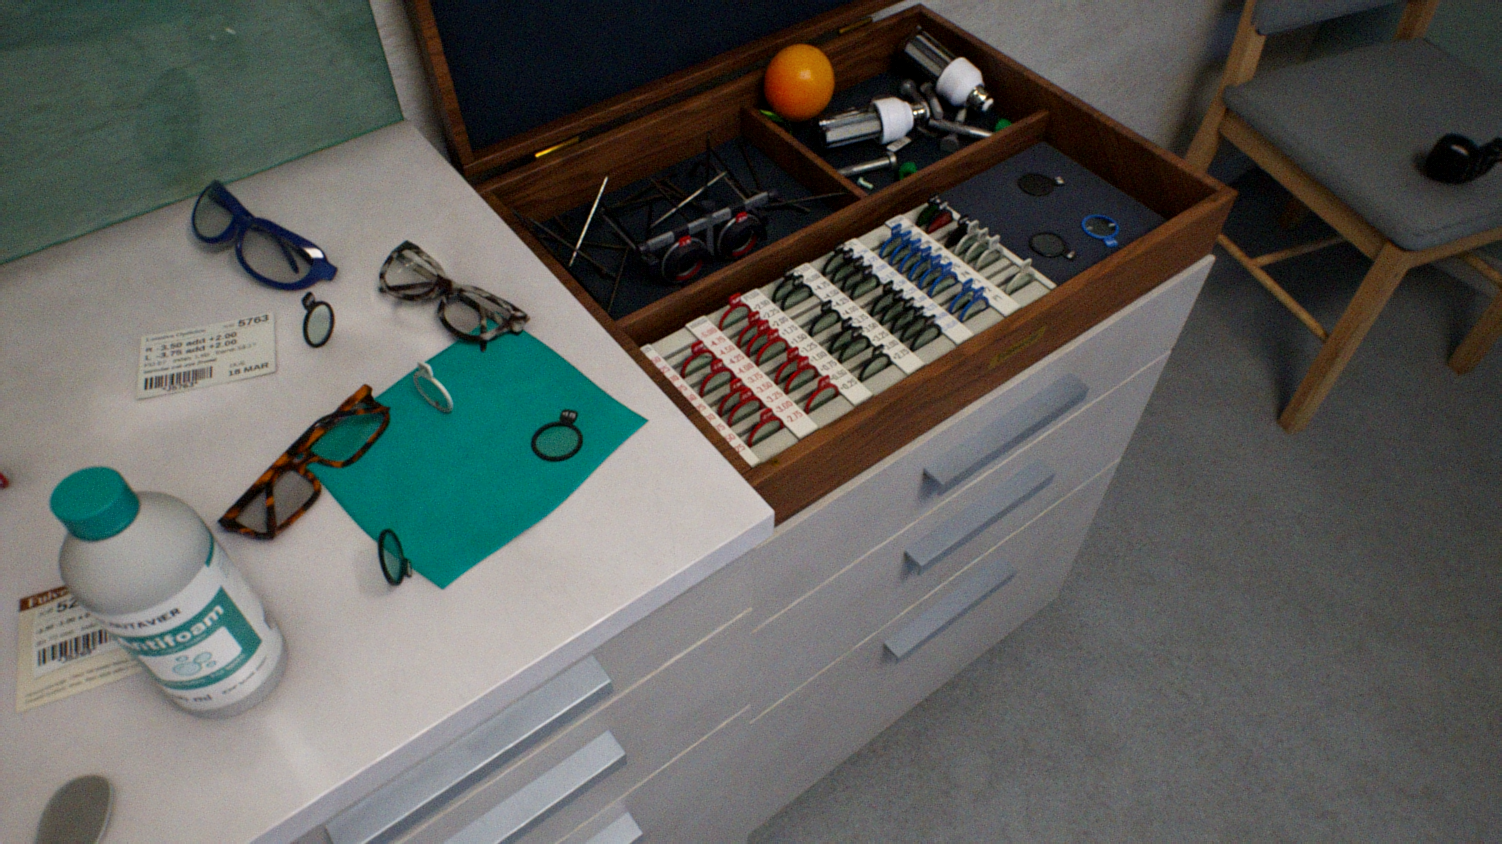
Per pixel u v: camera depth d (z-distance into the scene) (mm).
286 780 613
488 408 796
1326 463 1926
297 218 939
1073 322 972
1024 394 1000
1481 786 1546
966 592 1265
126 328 848
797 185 1125
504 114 1021
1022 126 1131
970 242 1042
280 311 862
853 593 1056
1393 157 1723
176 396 802
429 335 847
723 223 1084
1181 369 2075
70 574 526
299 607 686
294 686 650
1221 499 1871
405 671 657
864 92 1240
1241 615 1721
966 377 902
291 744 627
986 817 1505
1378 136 1763
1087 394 1111
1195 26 1911
